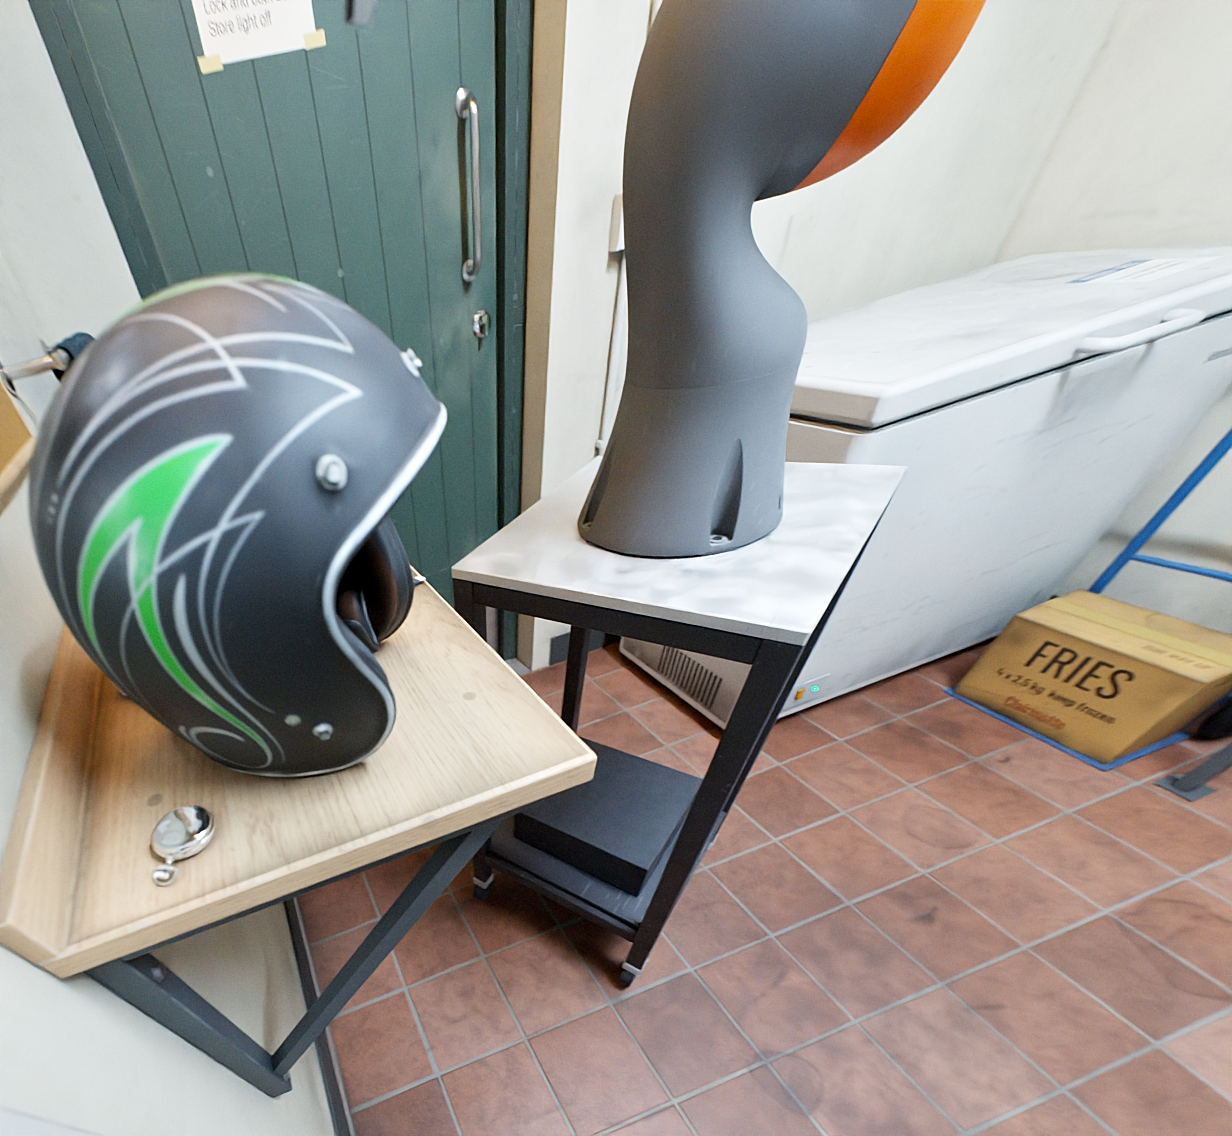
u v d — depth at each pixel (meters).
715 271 0.461
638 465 0.586
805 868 1.242
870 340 1.093
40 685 0.465
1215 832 1.129
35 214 0.880
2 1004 0.287
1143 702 1.178
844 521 0.596
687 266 0.464
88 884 0.359
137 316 0.241
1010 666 1.370
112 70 0.893
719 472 0.555
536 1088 1.037
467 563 0.697
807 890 1.206
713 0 0.369
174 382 0.226
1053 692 1.311
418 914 0.469
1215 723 1.219
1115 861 1.127
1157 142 1.153
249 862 0.347
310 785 0.386
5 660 0.422
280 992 0.930
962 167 1.255
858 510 0.607
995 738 1.388
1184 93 1.106
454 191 1.121
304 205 1.068
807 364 1.062
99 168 0.935
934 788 1.322
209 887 0.338
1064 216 1.300
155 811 0.398
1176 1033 0.918
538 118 1.043
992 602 1.439
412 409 0.260
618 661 1.892
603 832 1.031
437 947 1.276
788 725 1.546
